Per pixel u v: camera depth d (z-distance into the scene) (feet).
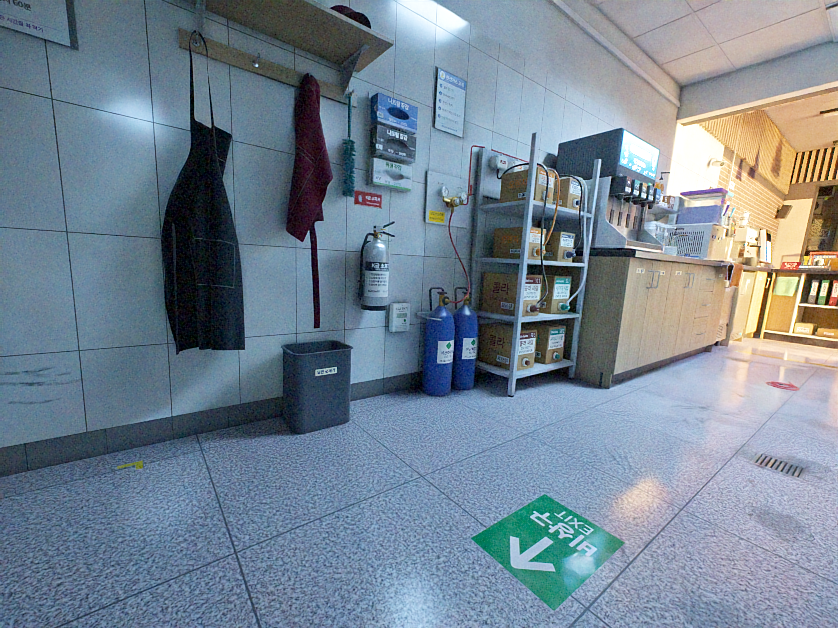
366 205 6.026
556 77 8.478
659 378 8.872
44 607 2.558
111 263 4.201
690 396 7.663
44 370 4.007
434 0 6.220
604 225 7.836
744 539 3.553
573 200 7.469
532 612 2.677
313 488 3.969
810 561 3.330
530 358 7.565
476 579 2.928
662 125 12.152
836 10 8.706
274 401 5.600
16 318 3.820
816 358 12.177
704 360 11.040
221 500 3.710
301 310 5.639
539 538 3.402
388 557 3.099
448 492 4.015
